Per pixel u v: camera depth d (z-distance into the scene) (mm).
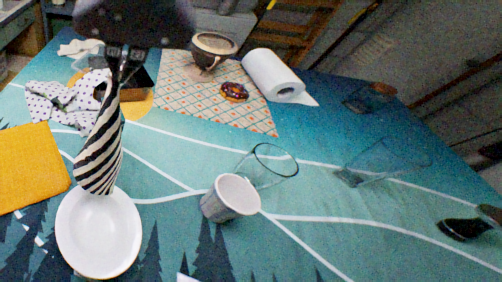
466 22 962
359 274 419
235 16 1015
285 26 1477
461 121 1202
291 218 491
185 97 781
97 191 441
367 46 1290
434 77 1088
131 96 734
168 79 857
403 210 508
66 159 593
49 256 432
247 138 655
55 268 418
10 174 545
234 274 416
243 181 446
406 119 723
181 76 873
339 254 442
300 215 496
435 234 472
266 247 449
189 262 428
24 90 801
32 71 889
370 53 1264
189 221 483
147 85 755
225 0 985
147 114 721
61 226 436
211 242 454
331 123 705
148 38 190
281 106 760
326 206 511
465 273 422
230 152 617
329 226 480
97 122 347
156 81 853
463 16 964
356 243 457
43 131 646
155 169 575
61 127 675
